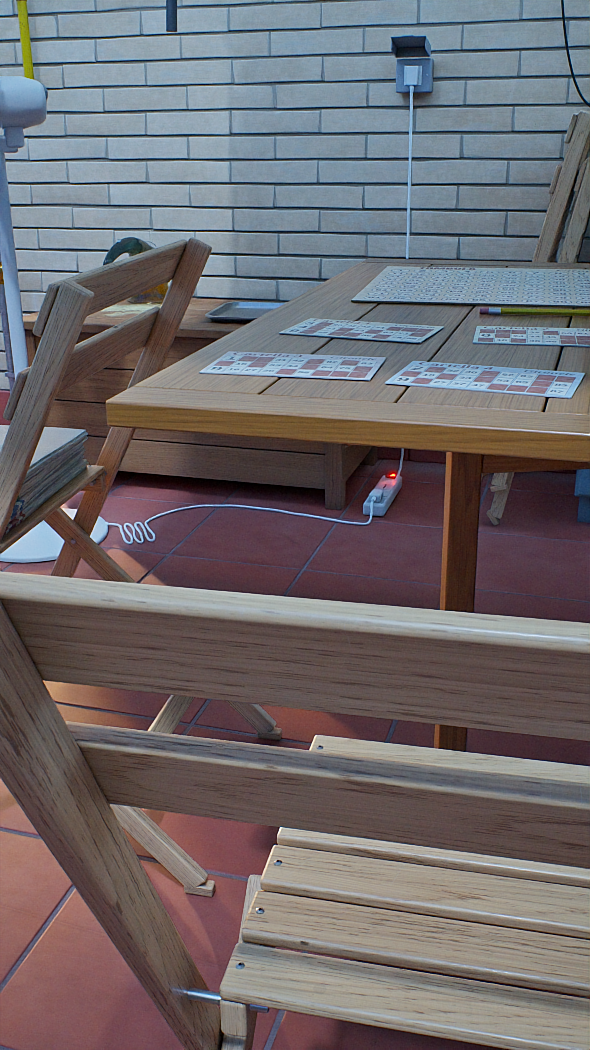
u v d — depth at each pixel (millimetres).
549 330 1029
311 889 693
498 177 2673
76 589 365
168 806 477
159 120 2878
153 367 1498
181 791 462
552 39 2520
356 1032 1134
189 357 942
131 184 2975
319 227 2859
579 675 337
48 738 414
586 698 346
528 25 2524
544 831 423
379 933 652
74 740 440
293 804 449
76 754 442
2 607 370
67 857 458
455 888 689
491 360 911
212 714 1747
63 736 428
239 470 2701
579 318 1097
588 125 2130
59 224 3081
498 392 804
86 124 2944
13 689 381
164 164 2919
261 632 354
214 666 377
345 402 783
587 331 1021
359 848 731
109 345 1324
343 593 2186
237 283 2985
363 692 370
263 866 1389
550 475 2887
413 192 2749
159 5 2766
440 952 637
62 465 1457
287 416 759
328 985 613
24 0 2814
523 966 625
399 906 681
